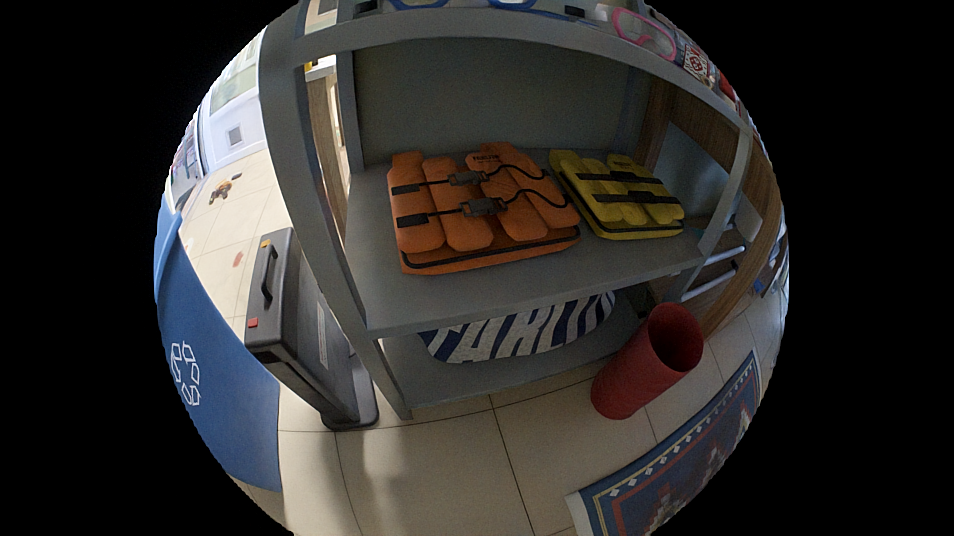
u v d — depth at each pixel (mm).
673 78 211
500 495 660
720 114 395
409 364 778
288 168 213
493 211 477
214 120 1422
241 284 1068
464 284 473
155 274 207
